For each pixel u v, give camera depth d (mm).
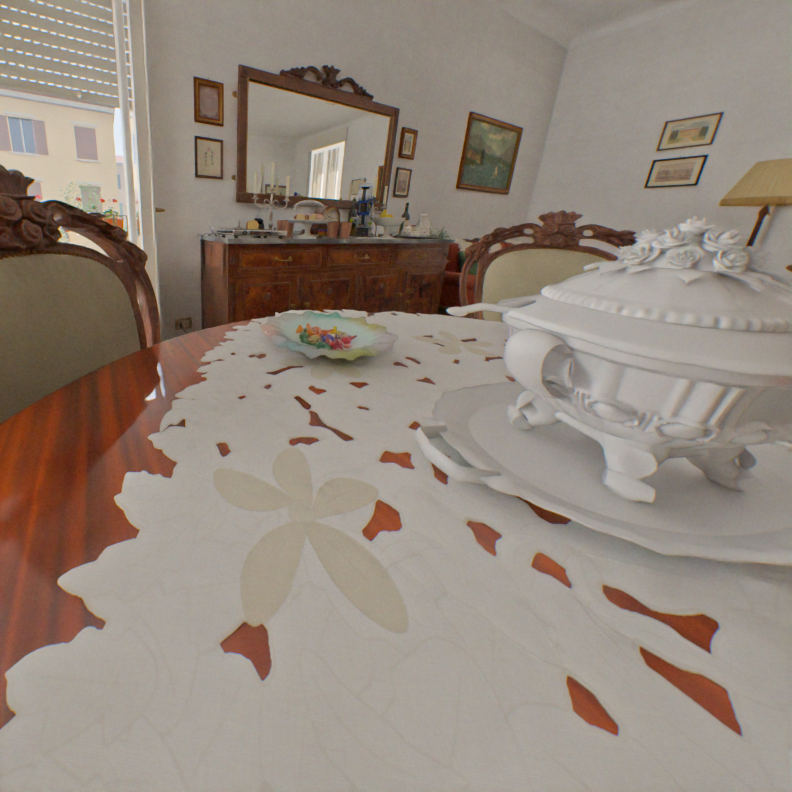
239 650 168
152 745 136
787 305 227
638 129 3163
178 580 199
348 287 2215
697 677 163
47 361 491
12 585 195
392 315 815
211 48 1905
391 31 2450
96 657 163
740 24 2634
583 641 175
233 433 340
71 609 184
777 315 220
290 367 503
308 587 198
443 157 3057
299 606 188
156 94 1832
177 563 209
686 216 2959
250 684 155
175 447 317
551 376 287
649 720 147
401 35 2501
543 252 1170
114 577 200
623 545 230
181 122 1928
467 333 690
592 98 3423
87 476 279
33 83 1700
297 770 131
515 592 198
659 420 234
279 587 197
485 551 223
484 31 2902
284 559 214
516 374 284
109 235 672
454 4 2668
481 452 308
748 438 223
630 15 3105
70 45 1731
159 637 172
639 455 261
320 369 497
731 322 217
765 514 253
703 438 231
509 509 257
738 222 2726
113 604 186
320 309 2140
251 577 202
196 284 2222
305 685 155
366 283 2281
